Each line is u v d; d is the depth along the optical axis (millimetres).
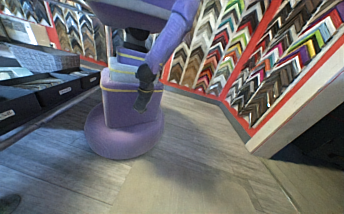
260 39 1160
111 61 426
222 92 1636
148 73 289
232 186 560
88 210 360
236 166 700
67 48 1750
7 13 1674
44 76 538
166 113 1090
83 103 881
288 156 963
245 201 508
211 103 1755
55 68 674
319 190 700
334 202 646
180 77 1611
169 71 1625
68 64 721
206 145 809
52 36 1729
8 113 317
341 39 539
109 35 790
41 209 336
